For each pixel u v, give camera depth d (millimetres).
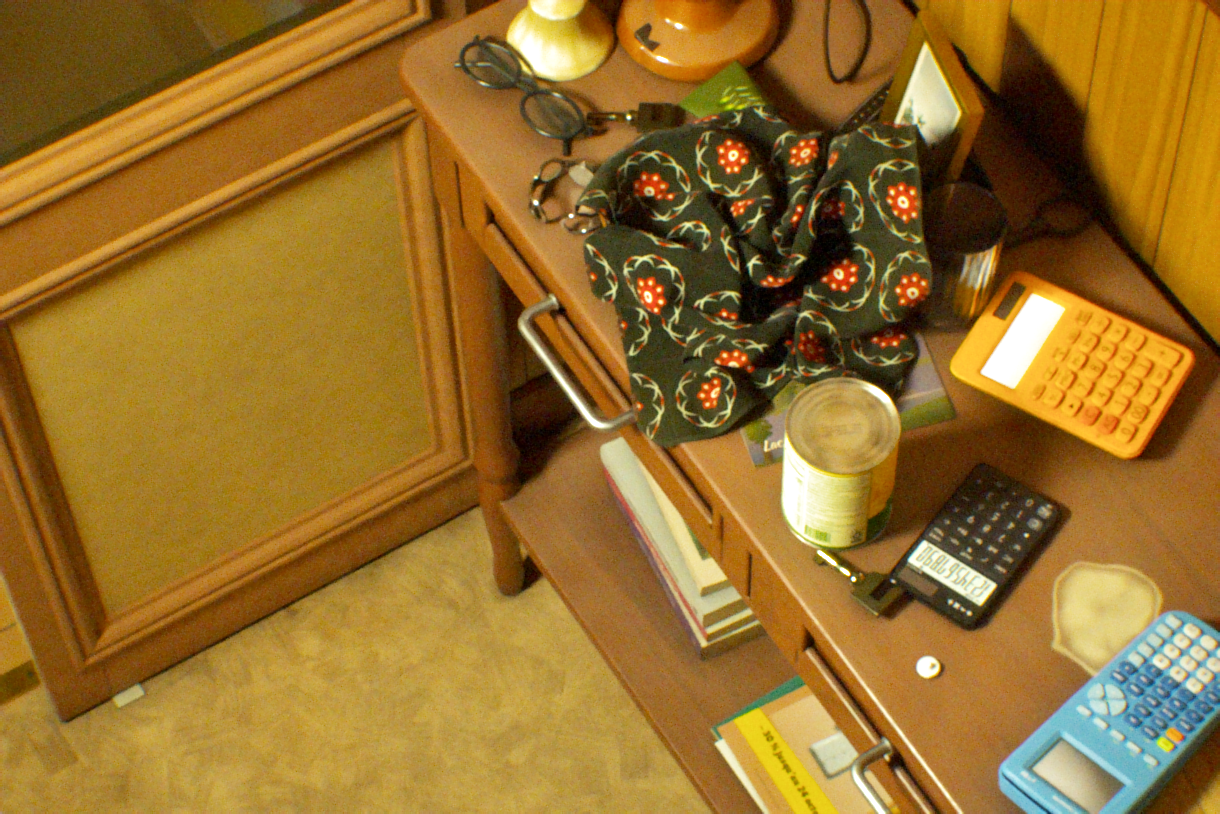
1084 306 2122
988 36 2232
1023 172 2214
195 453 2669
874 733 2080
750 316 2135
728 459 2082
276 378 2651
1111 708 1932
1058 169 2234
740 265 2103
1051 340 2108
